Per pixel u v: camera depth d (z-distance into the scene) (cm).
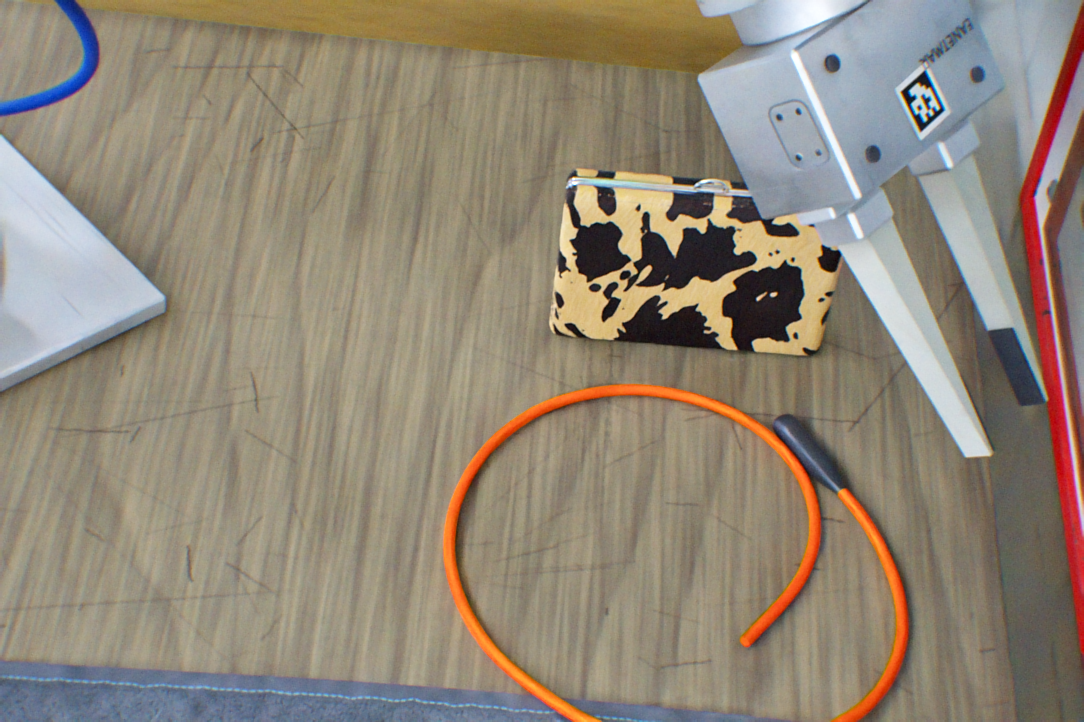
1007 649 93.3
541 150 113.0
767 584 94.6
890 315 78.5
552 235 108.6
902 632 92.8
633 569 94.5
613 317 102.3
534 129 114.1
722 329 102.7
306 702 87.8
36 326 99.8
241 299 103.7
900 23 76.4
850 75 74.6
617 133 114.4
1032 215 107.6
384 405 99.8
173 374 100.0
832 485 97.9
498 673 90.1
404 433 98.7
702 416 101.0
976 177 80.8
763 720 89.1
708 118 115.9
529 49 137.3
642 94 116.8
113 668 88.2
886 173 75.3
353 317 103.5
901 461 100.2
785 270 99.9
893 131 75.7
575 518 96.2
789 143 75.1
